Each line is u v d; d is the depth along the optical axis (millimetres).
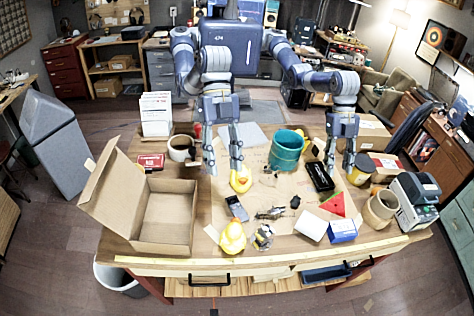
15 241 1140
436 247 1478
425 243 1510
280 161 740
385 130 862
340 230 585
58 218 1370
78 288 1065
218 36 882
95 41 2097
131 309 1057
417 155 2126
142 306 1083
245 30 888
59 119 1172
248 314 1131
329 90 580
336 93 541
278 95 2944
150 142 815
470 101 1581
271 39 969
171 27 2310
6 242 1047
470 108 1520
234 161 533
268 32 956
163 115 790
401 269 1351
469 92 1577
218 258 540
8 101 1083
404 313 1107
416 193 579
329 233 601
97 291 1085
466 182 1449
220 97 469
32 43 1704
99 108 2401
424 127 2015
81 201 373
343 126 553
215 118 479
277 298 1211
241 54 966
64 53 1986
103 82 2472
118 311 1031
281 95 2954
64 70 2133
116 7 2070
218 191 690
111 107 2429
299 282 1027
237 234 524
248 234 597
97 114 2313
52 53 1912
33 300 908
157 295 896
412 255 1433
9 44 1309
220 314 1117
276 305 1179
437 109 1811
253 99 2792
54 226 1317
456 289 1176
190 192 666
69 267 1143
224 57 459
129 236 480
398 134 1062
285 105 2773
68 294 1019
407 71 2493
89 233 1345
